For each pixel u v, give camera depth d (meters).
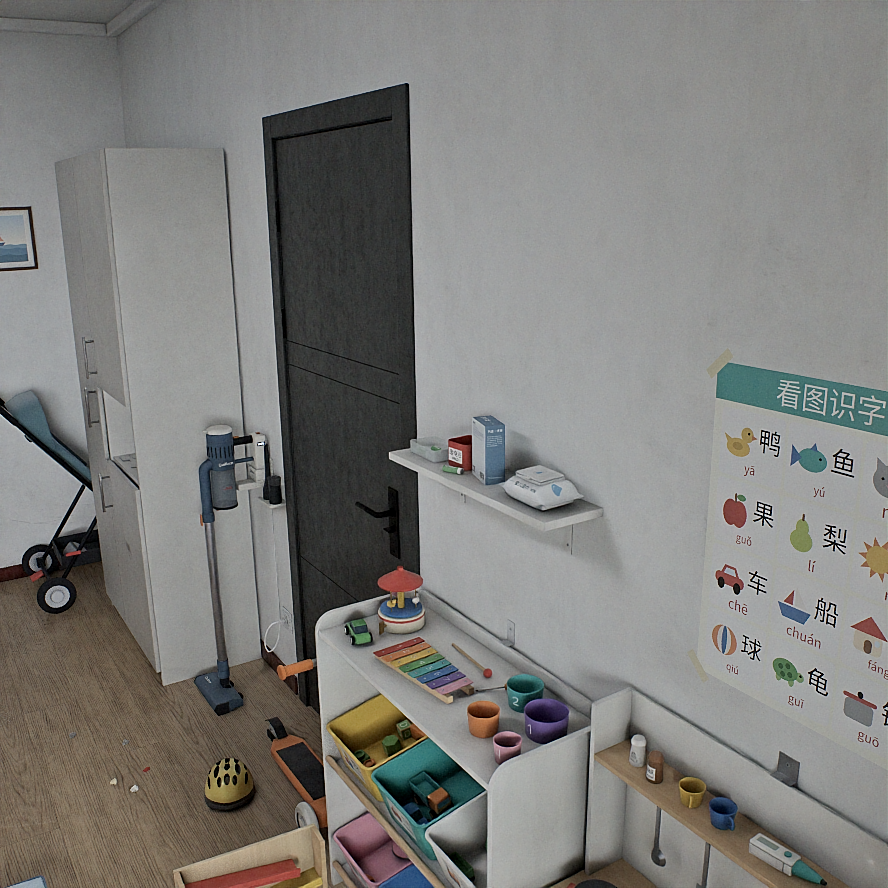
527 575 2.006
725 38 1.332
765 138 1.302
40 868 2.531
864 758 1.320
